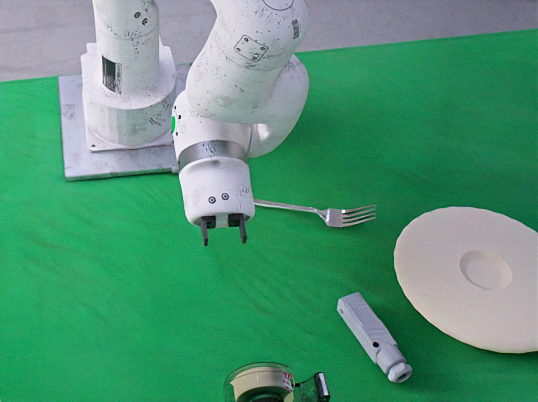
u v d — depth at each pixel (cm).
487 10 258.3
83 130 112.4
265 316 89.8
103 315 91.8
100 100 105.9
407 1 265.4
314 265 94.0
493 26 252.3
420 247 91.7
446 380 82.5
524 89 111.8
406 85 114.6
